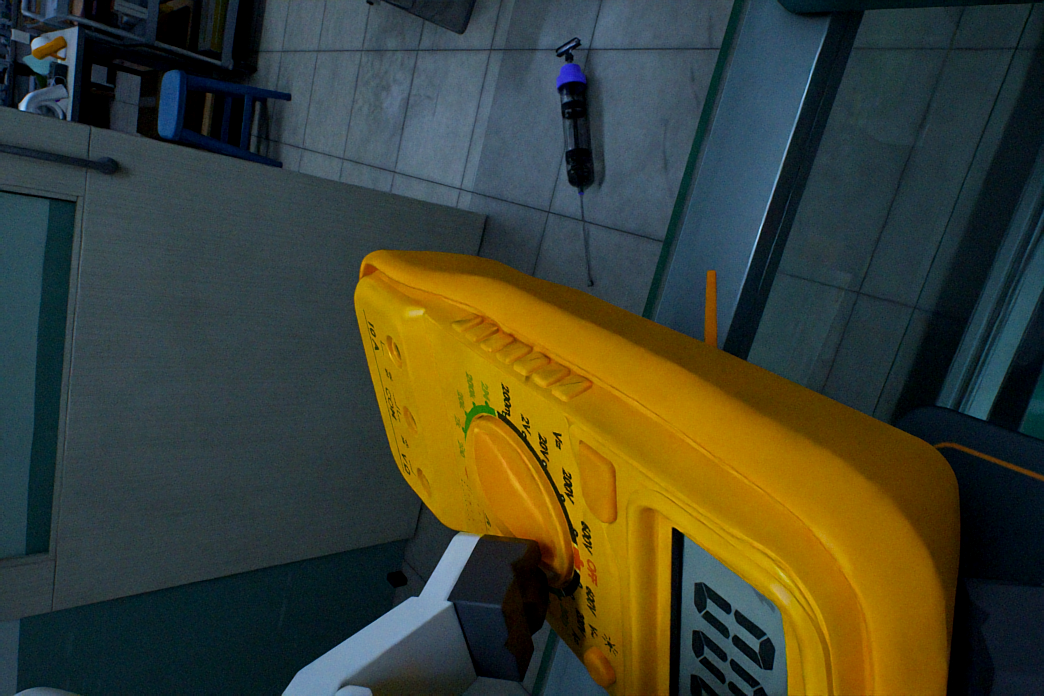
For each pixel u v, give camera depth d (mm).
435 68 2021
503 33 1783
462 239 1774
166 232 1289
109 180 1197
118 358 1308
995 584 86
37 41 2887
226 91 2688
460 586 102
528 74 1705
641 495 82
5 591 1313
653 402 87
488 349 114
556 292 129
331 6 2561
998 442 191
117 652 1566
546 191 1647
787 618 66
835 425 82
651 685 105
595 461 89
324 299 1564
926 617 65
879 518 65
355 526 1866
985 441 194
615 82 1487
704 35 1318
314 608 1929
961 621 89
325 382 1642
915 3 206
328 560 1903
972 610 85
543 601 115
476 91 1866
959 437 199
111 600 1514
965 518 197
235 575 1712
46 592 1366
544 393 100
